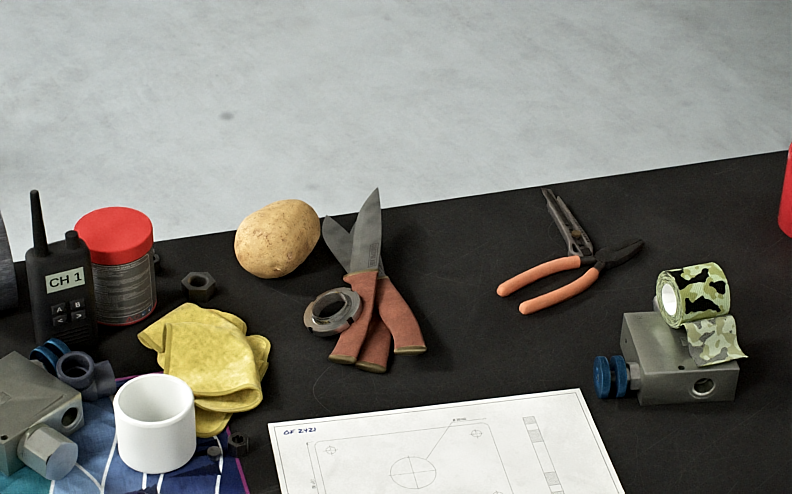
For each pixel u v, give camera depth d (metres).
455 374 1.624
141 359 1.632
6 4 3.914
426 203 1.856
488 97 3.624
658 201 1.869
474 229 1.818
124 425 1.475
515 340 1.667
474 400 1.594
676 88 3.672
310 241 1.733
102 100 3.581
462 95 3.629
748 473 1.522
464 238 1.804
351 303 1.665
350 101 3.599
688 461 1.533
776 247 1.803
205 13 3.899
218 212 3.257
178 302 1.705
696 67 3.747
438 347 1.656
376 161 3.413
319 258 1.770
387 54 3.764
